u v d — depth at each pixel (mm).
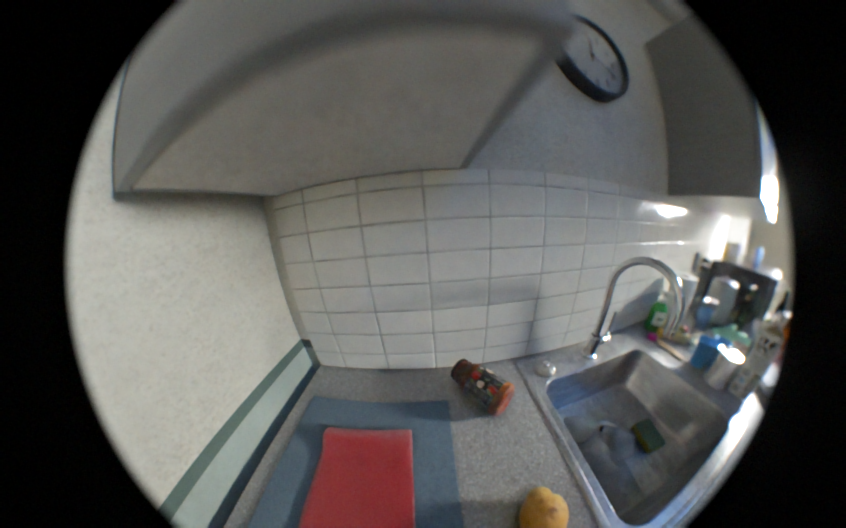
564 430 244
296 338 455
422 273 408
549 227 382
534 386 374
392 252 393
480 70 82
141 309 84
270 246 388
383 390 413
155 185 81
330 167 252
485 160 349
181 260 158
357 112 123
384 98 110
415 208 368
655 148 308
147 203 92
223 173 147
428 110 133
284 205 355
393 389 417
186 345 148
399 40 57
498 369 457
